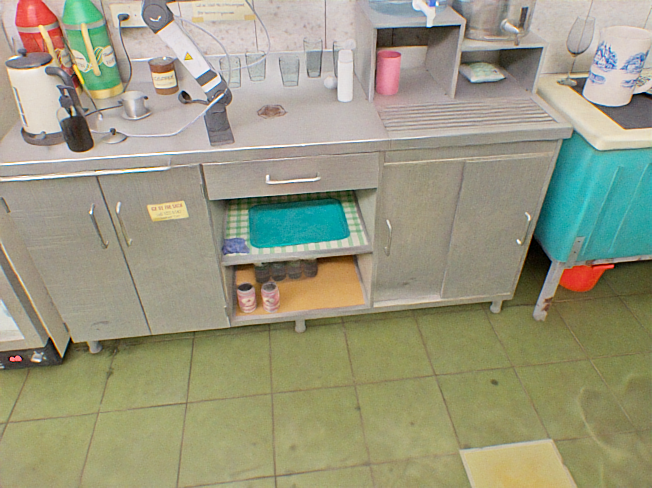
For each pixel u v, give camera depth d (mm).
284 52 1811
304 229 1838
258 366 1870
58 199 1446
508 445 1615
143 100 1555
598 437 1636
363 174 1521
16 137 1472
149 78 1808
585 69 2013
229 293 1879
